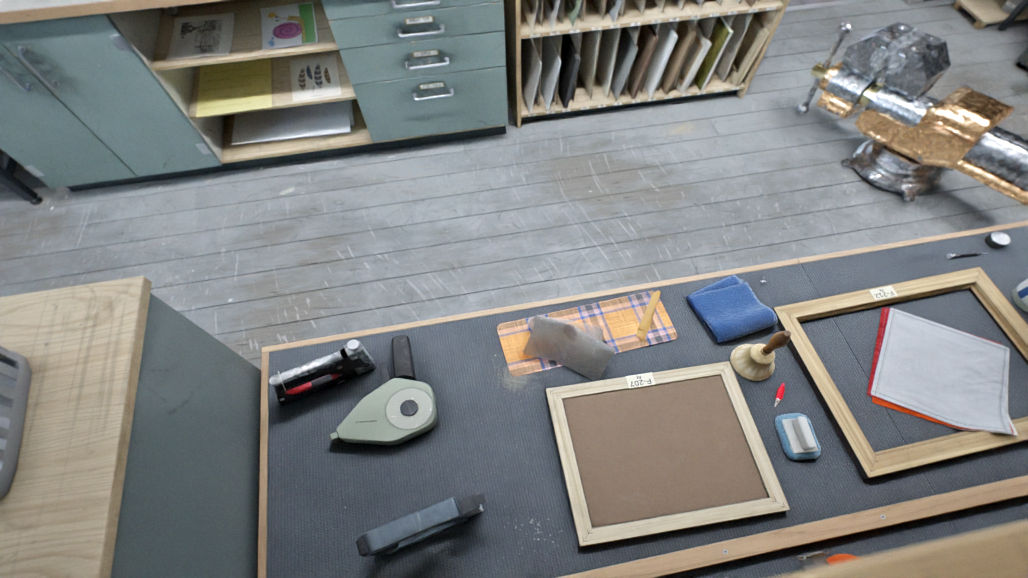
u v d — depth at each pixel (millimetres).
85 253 2225
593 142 2555
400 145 2518
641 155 2514
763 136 2580
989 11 3002
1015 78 2802
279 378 914
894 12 3089
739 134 2586
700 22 2419
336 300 2116
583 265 2203
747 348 1020
